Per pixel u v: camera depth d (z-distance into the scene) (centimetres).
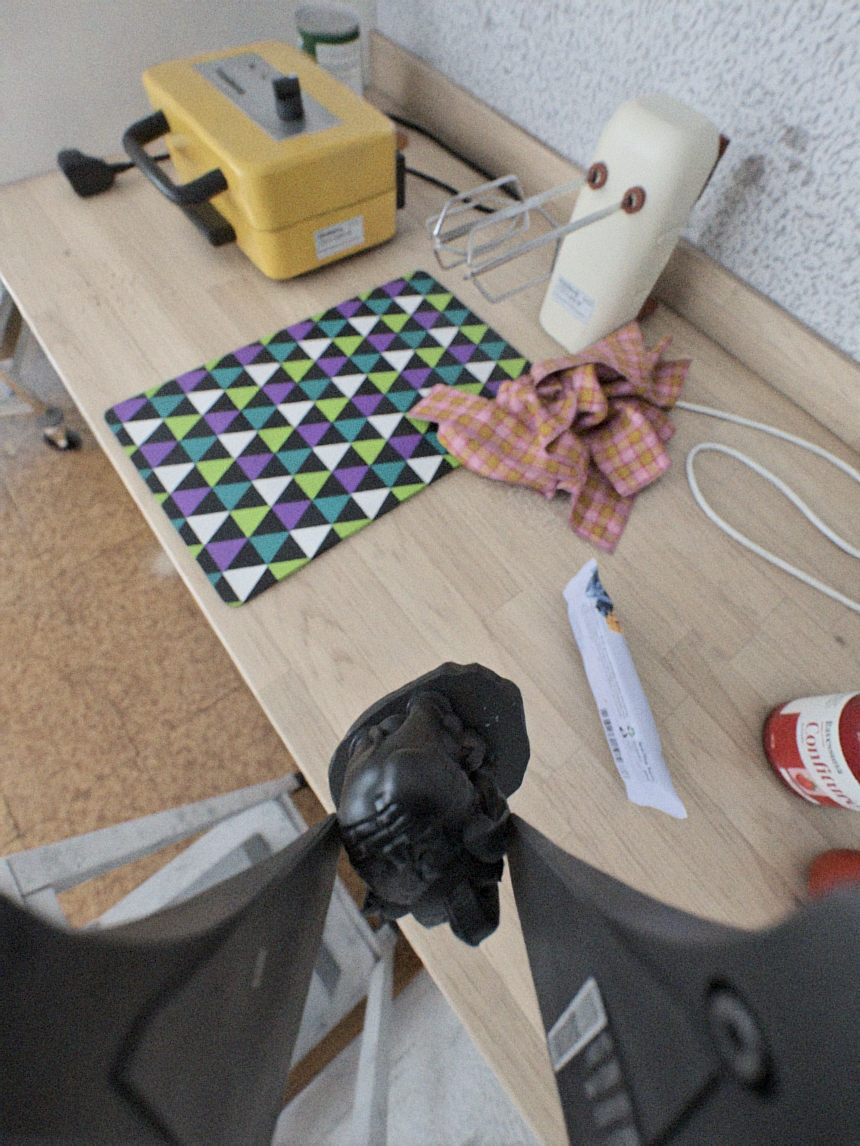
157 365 39.9
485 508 36.4
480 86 52.8
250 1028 6.7
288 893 8.3
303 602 32.1
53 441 133.4
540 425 34.4
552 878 8.5
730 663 32.7
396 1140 54.6
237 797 66.5
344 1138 61.5
